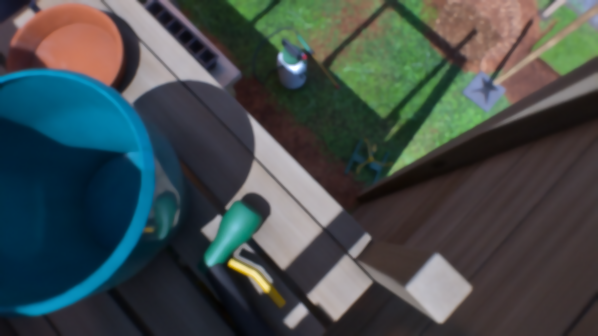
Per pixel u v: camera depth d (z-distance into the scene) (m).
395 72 2.089
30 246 0.318
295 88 2.071
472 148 0.672
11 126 0.297
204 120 0.423
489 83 1.957
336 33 2.141
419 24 2.148
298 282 0.386
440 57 2.106
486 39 2.049
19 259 0.300
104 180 0.402
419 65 2.068
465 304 0.318
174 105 0.427
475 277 0.342
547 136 0.496
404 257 0.258
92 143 0.370
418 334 0.342
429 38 2.130
